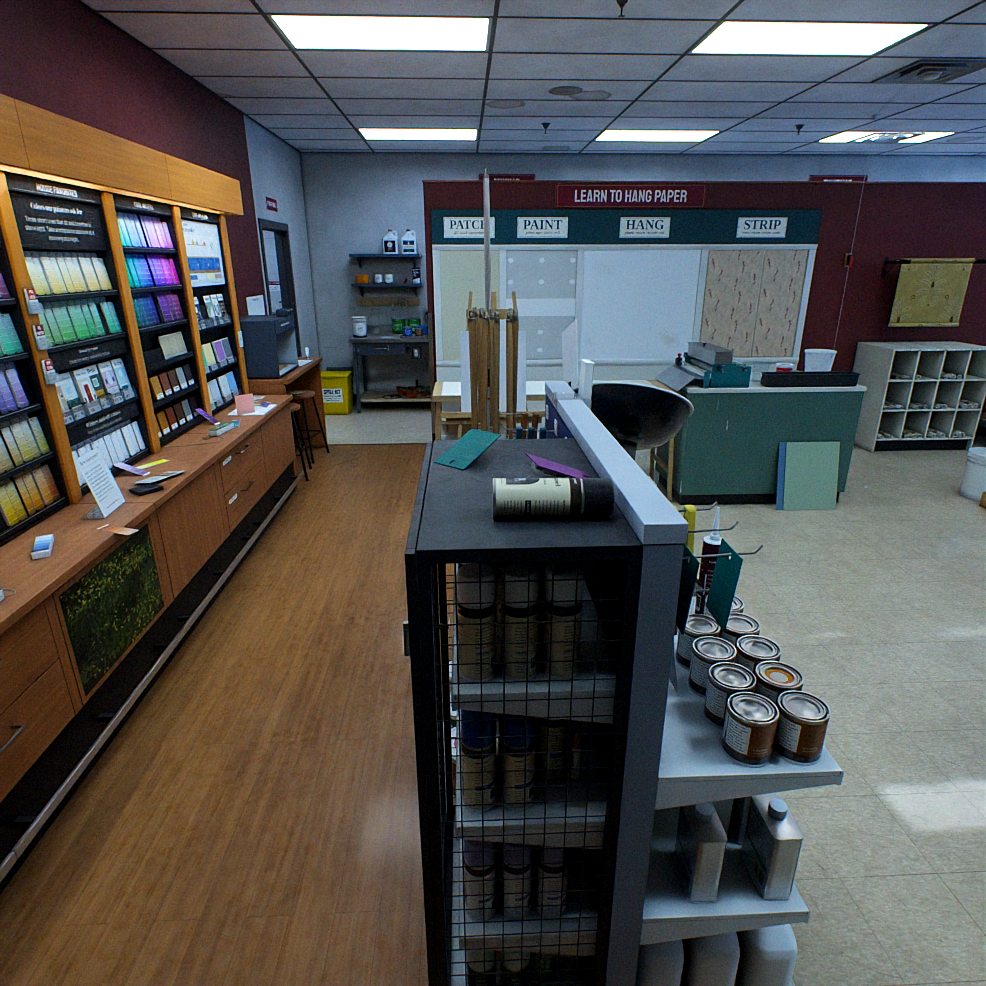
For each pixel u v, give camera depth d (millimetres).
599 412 2116
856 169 7828
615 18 3400
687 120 5867
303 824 2116
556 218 5784
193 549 3179
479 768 1170
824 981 1651
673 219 5838
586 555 969
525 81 4587
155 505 2740
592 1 3180
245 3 3197
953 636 3166
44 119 2360
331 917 1815
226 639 3157
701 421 4635
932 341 6435
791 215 5873
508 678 1111
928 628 3236
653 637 1024
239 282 5391
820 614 3367
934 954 1714
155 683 2828
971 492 4984
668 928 1264
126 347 3207
